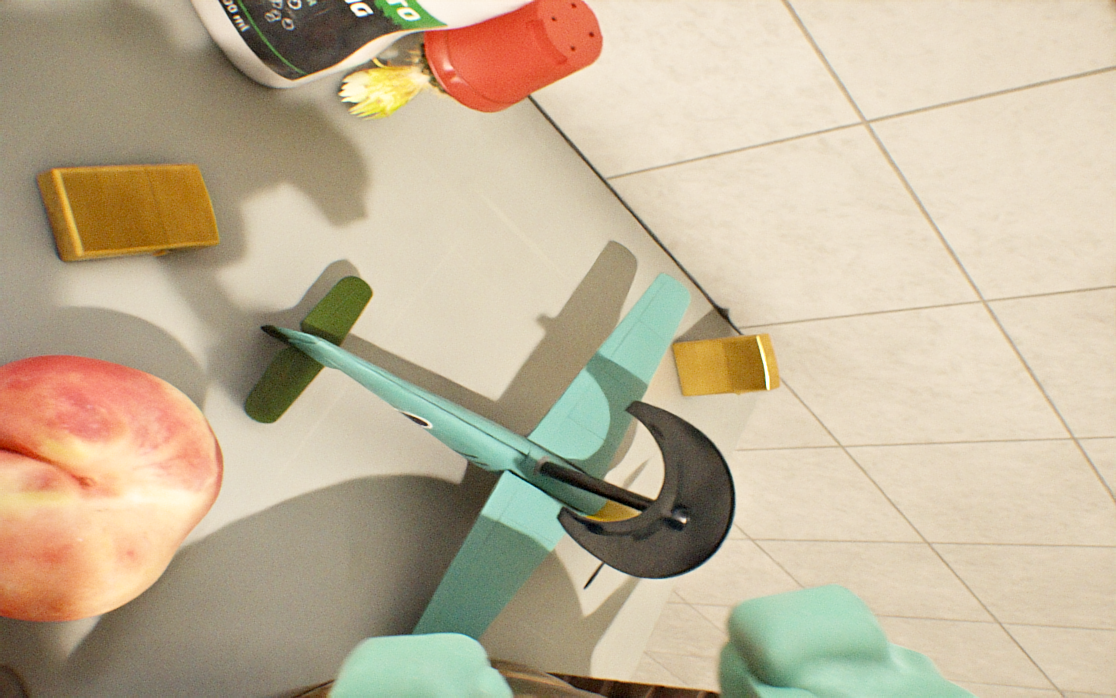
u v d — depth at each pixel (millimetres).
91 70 427
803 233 632
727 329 721
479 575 508
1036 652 1005
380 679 130
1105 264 580
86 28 428
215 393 451
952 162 554
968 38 491
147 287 435
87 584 330
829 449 820
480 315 563
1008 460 760
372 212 520
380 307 517
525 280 589
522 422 577
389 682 129
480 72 462
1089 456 727
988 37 488
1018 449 745
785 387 769
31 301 402
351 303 474
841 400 762
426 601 518
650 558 482
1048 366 663
